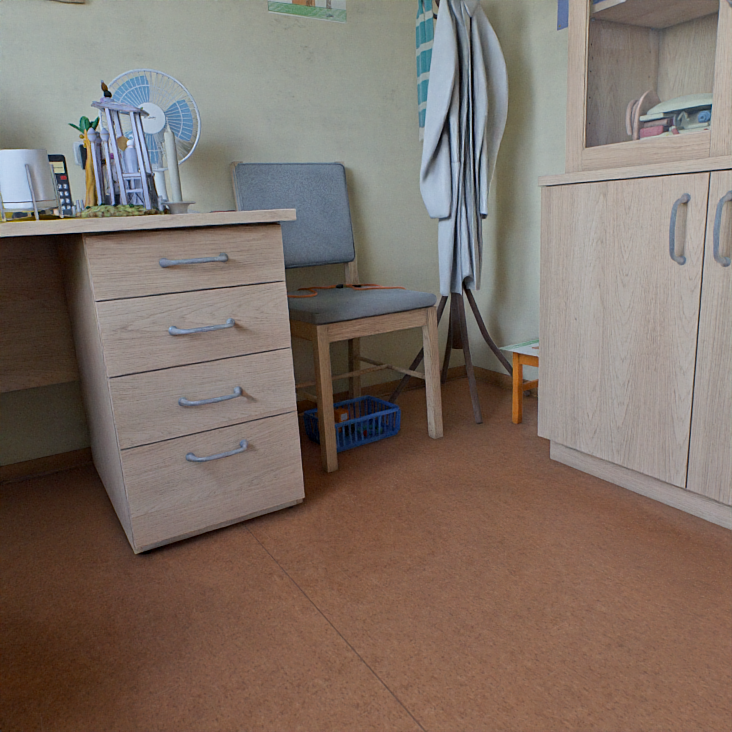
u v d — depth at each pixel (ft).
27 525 5.166
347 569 4.253
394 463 6.013
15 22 5.518
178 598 4.033
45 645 3.647
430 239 8.303
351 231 7.314
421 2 6.692
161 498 4.496
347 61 7.227
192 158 6.517
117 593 4.127
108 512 5.319
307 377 7.705
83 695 3.237
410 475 5.717
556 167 7.062
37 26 5.607
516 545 4.433
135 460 4.348
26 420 6.142
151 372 4.296
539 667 3.250
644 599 3.753
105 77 5.963
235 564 4.396
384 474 5.772
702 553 4.201
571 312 5.185
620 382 4.883
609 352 4.924
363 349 8.062
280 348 4.830
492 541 4.505
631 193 4.516
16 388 5.681
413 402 7.911
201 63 6.394
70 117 5.871
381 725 2.939
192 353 4.422
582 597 3.806
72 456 6.391
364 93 7.414
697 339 4.288
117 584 4.232
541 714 2.949
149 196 4.503
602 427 5.113
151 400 4.330
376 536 4.668
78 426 6.406
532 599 3.815
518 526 4.695
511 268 7.958
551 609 3.710
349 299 5.960
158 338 4.279
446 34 6.191
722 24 4.060
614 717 2.908
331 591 4.014
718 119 4.185
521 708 2.991
